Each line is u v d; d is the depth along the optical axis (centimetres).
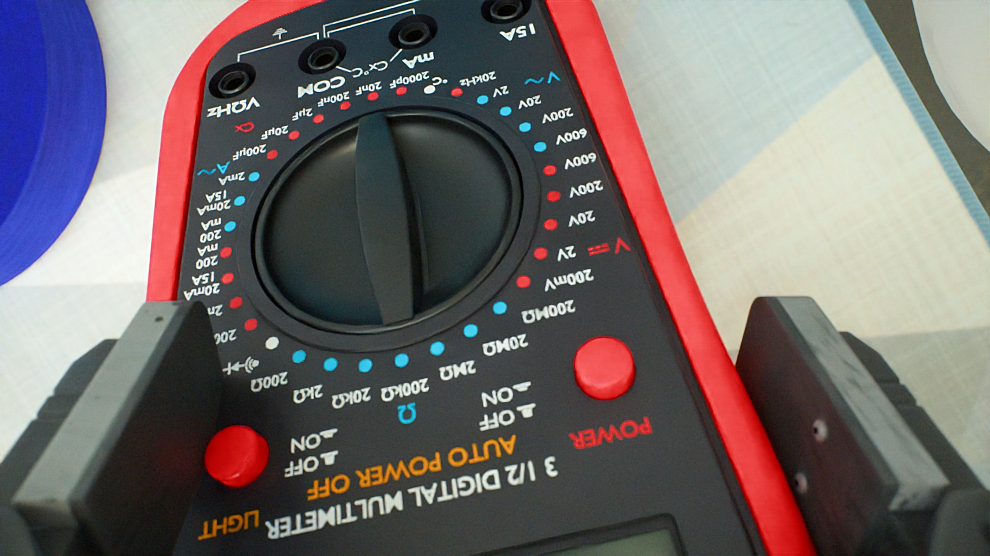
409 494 9.5
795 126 18.5
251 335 11.3
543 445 9.5
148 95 19.4
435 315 10.8
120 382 8.4
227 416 10.6
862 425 8.0
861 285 18.7
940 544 6.6
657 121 18.7
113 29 19.3
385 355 10.7
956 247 18.5
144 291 19.7
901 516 7.4
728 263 18.8
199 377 10.0
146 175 19.5
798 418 9.1
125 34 19.3
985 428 18.7
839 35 18.3
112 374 8.5
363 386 10.5
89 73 18.6
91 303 19.9
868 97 18.3
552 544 9.1
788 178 18.6
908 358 18.7
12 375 20.1
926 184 18.4
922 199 18.4
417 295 11.2
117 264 19.7
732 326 18.9
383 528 9.4
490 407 9.9
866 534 7.7
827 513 8.4
